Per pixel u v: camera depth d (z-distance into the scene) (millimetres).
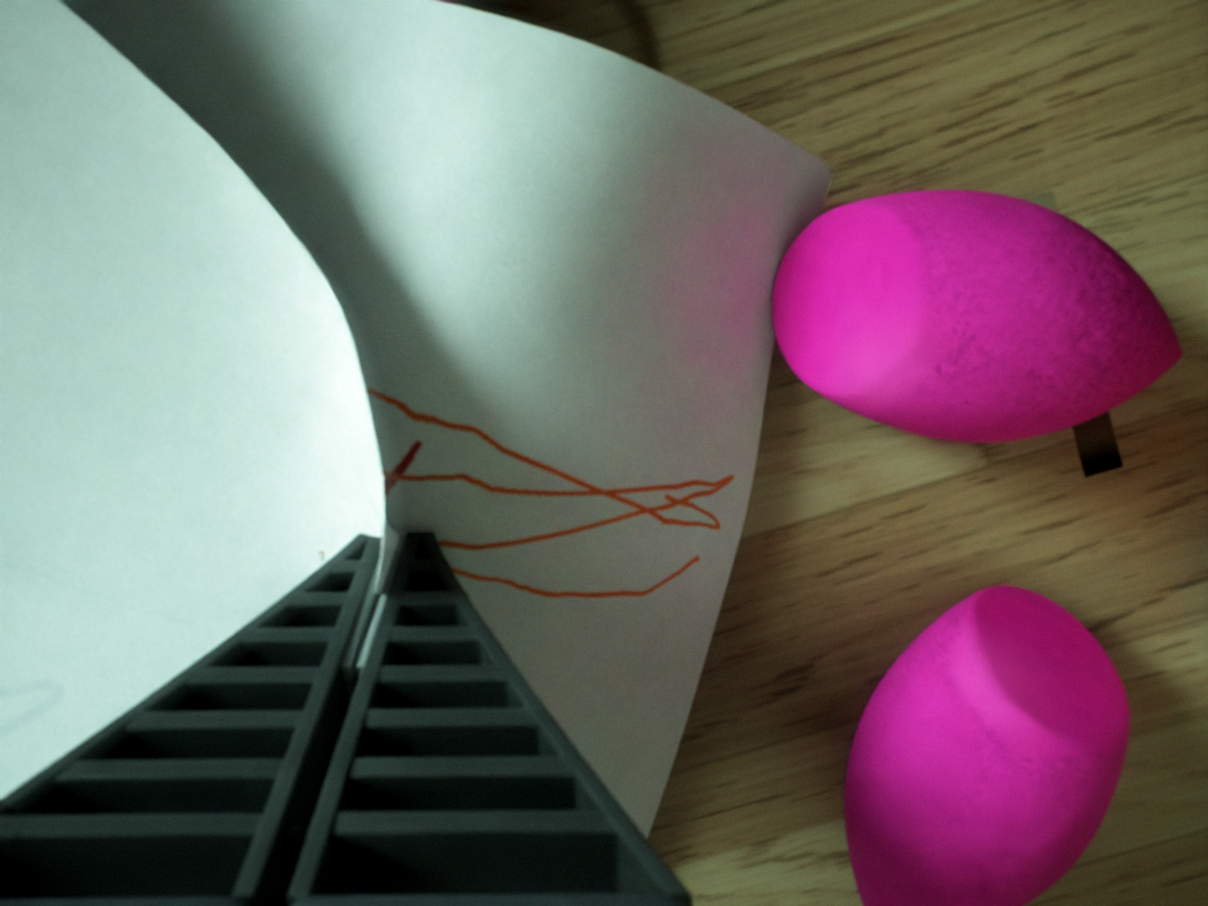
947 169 194
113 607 162
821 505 201
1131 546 202
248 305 150
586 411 164
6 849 109
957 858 167
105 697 163
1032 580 203
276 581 161
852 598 203
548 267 157
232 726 121
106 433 157
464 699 129
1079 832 167
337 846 108
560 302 159
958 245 158
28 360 154
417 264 156
